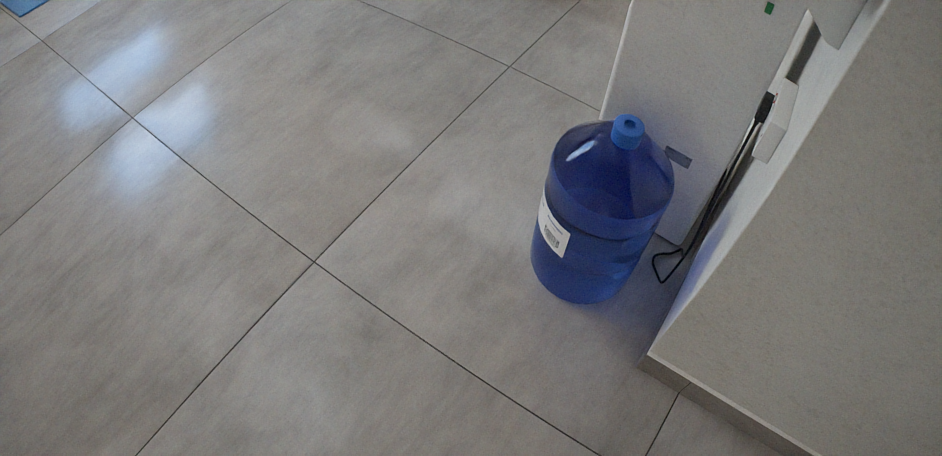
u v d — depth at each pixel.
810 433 0.991
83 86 1.786
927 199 0.532
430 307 1.327
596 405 1.194
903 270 0.614
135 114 1.692
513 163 1.586
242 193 1.507
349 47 1.874
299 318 1.300
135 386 1.172
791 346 0.868
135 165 1.563
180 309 1.297
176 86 1.767
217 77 1.789
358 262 1.392
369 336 1.281
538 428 1.164
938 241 0.554
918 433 0.783
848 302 0.717
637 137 0.995
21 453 1.048
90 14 2.071
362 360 1.246
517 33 1.937
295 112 1.689
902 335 0.679
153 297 1.312
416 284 1.362
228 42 1.902
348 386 1.209
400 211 1.483
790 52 1.289
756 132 1.318
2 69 1.865
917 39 0.439
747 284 0.848
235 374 1.211
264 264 1.381
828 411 0.908
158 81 1.786
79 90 1.774
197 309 1.300
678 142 1.189
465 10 2.012
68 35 1.986
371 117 1.679
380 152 1.599
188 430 1.124
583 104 1.735
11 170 1.549
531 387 1.218
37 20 2.068
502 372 1.238
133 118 1.682
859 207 0.608
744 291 0.863
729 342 0.978
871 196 0.586
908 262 0.601
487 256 1.411
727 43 0.943
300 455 1.113
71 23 2.039
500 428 1.164
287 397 1.187
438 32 1.928
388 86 1.759
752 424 1.098
